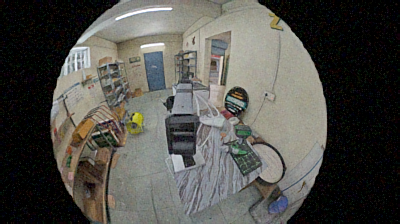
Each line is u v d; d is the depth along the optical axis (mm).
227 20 899
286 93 630
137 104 3261
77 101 842
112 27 859
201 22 1584
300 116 486
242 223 547
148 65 3651
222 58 4581
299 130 514
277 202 461
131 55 2983
